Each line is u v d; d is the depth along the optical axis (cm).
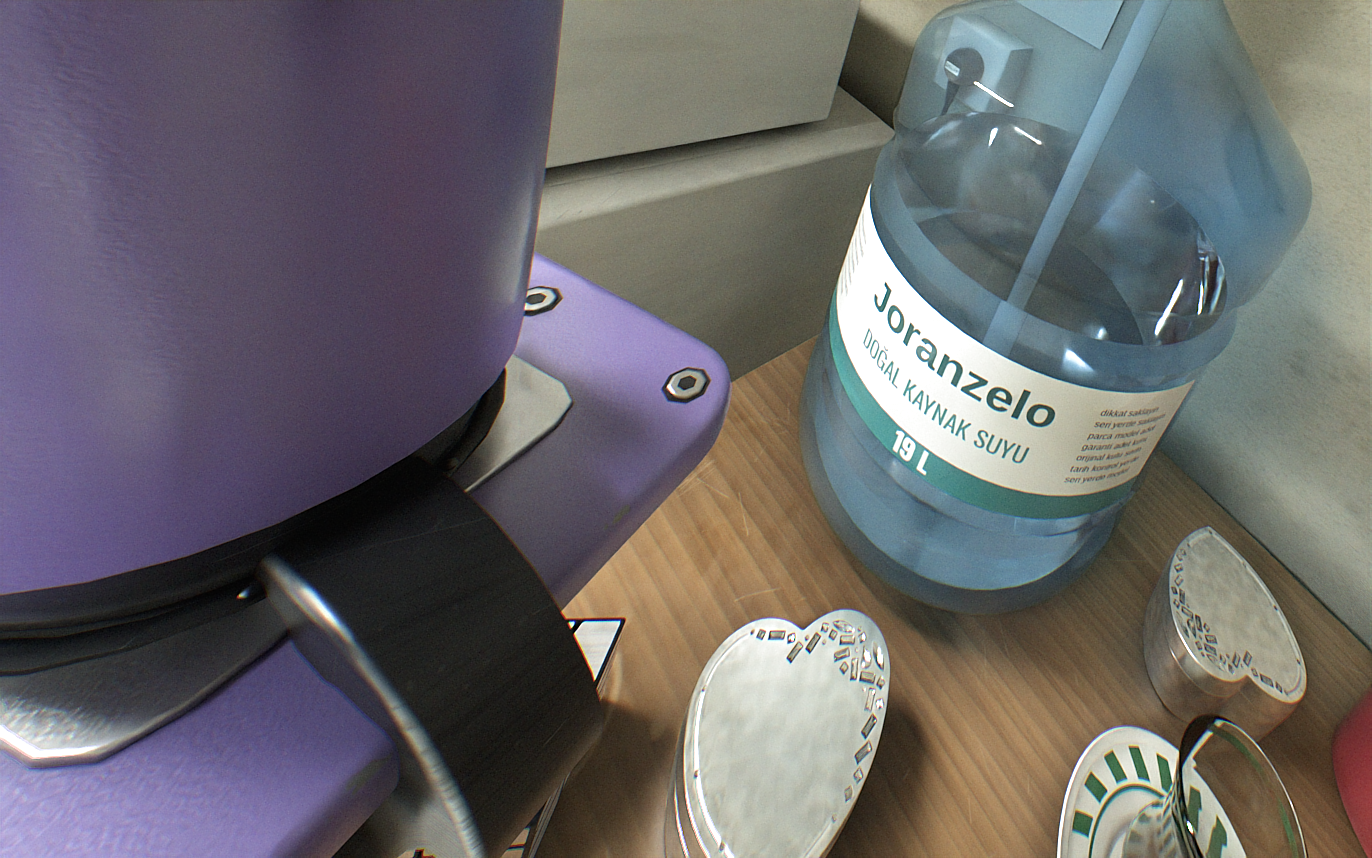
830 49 59.4
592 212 45.0
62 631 5.5
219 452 5.0
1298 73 48.0
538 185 6.3
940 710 36.2
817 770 29.3
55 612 5.4
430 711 5.5
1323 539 51.3
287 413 5.1
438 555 5.9
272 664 5.7
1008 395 31.9
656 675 33.7
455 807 5.6
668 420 8.1
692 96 50.6
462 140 5.1
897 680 36.6
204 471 5.0
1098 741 36.3
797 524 41.2
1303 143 48.4
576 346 8.5
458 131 5.0
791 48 55.7
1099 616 43.1
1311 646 47.3
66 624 5.5
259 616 5.8
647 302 53.0
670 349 8.9
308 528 6.0
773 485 42.6
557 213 43.7
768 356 71.1
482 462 7.1
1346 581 50.8
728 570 38.1
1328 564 51.4
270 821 5.1
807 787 28.8
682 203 50.3
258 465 5.2
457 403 6.4
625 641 34.4
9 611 5.3
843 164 63.5
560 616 6.2
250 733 5.4
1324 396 49.8
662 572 37.1
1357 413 48.7
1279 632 41.9
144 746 5.3
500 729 5.8
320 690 5.6
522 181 5.9
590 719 6.5
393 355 5.5
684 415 8.2
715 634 35.6
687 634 35.3
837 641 33.0
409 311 5.4
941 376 32.8
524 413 7.6
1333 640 48.4
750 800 28.0
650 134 49.5
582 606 35.0
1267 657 40.3
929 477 34.7
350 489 6.1
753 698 30.4
